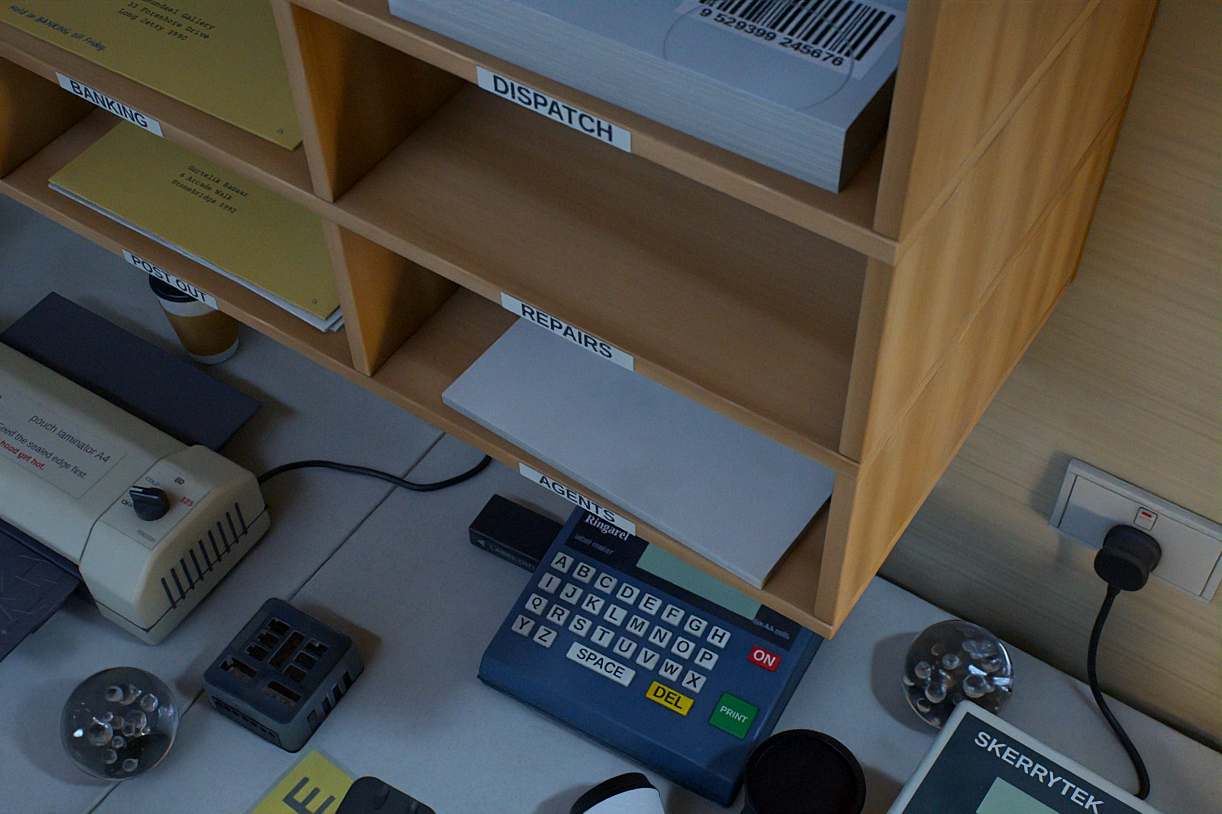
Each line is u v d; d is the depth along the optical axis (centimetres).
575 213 77.1
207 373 137.5
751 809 101.2
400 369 88.4
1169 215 86.9
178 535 115.2
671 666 113.1
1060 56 65.4
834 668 118.0
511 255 75.4
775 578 79.2
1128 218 88.6
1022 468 108.1
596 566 118.1
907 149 53.6
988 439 108.1
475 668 118.5
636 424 84.6
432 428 133.2
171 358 132.5
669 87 59.5
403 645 119.9
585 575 117.5
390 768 113.5
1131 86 81.9
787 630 113.9
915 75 51.3
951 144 56.8
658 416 84.9
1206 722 115.4
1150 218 87.8
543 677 113.9
